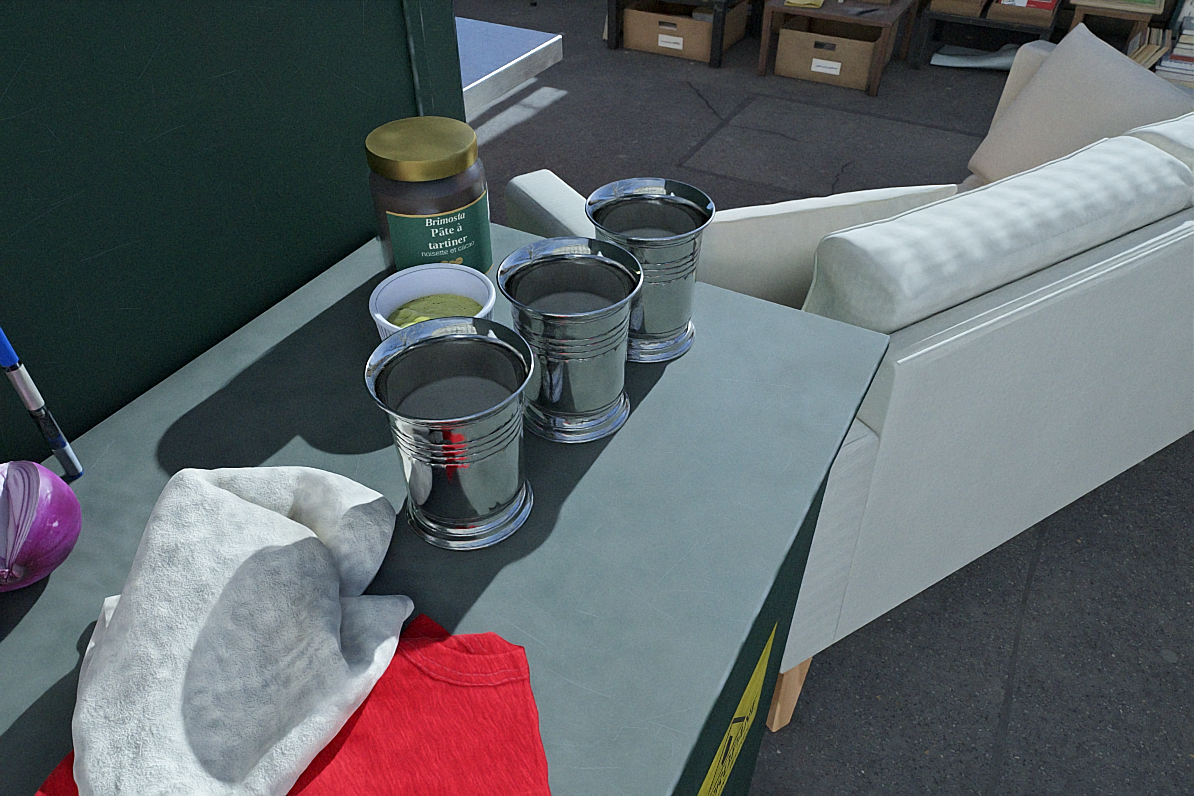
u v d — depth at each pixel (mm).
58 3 469
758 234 1254
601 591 460
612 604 454
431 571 471
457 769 380
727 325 648
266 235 653
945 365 978
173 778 351
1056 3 3575
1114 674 1455
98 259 538
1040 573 1619
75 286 530
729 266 1272
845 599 1233
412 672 410
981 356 1012
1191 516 1727
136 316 575
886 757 1345
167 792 346
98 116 509
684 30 3739
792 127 3224
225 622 399
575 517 501
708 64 3751
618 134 3182
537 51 1010
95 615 450
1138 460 1597
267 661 395
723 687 419
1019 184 1119
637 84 3571
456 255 649
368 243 745
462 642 423
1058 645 1499
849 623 1298
